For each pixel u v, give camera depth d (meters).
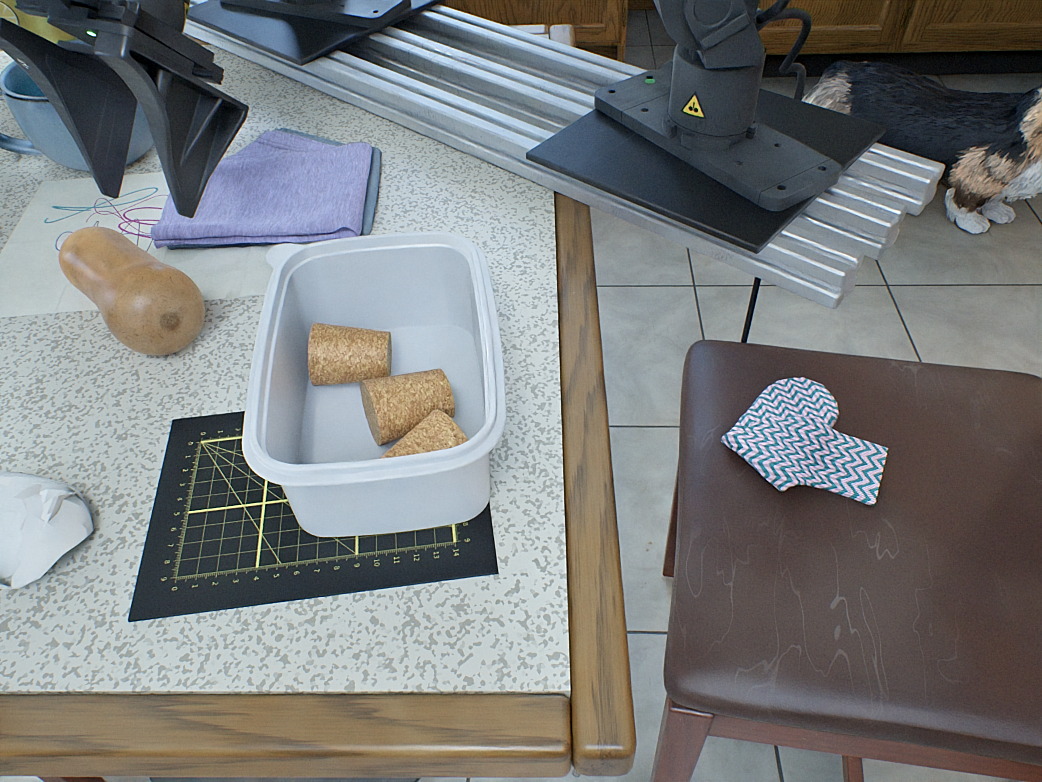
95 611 0.400
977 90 2.289
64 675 0.377
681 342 1.615
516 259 0.586
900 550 0.710
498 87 0.715
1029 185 1.683
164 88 0.464
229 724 0.358
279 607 0.398
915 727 0.620
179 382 0.510
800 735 0.682
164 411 0.493
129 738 0.355
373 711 0.360
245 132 0.731
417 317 0.529
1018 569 0.695
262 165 0.654
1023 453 0.783
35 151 0.690
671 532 1.158
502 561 0.411
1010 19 2.162
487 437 0.382
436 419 0.427
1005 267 1.740
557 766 0.354
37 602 0.405
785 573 0.699
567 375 0.502
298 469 0.367
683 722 0.678
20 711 0.366
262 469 0.374
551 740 0.348
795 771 1.047
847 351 1.580
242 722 0.358
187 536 0.426
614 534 0.422
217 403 0.496
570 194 0.633
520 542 0.419
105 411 0.495
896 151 0.610
